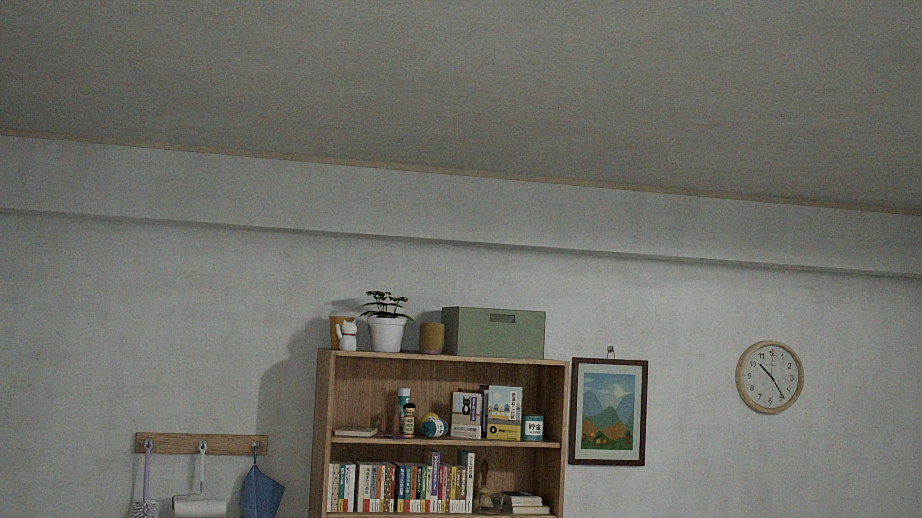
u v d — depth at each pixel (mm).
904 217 4350
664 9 1931
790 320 4423
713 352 4328
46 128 3469
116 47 2392
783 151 3240
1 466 3640
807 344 4438
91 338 3732
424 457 3905
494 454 4068
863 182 3744
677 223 4095
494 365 4084
